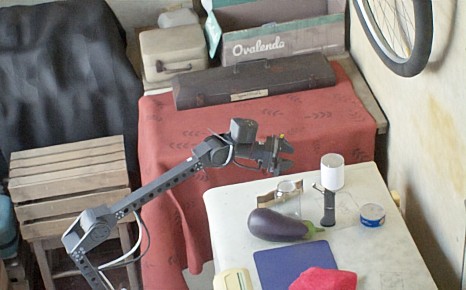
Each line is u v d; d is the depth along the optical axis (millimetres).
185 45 3716
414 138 3101
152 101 3614
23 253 4026
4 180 4619
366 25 3011
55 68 3726
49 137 3850
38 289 4147
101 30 3790
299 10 3923
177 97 3527
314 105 3505
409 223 3344
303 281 2736
